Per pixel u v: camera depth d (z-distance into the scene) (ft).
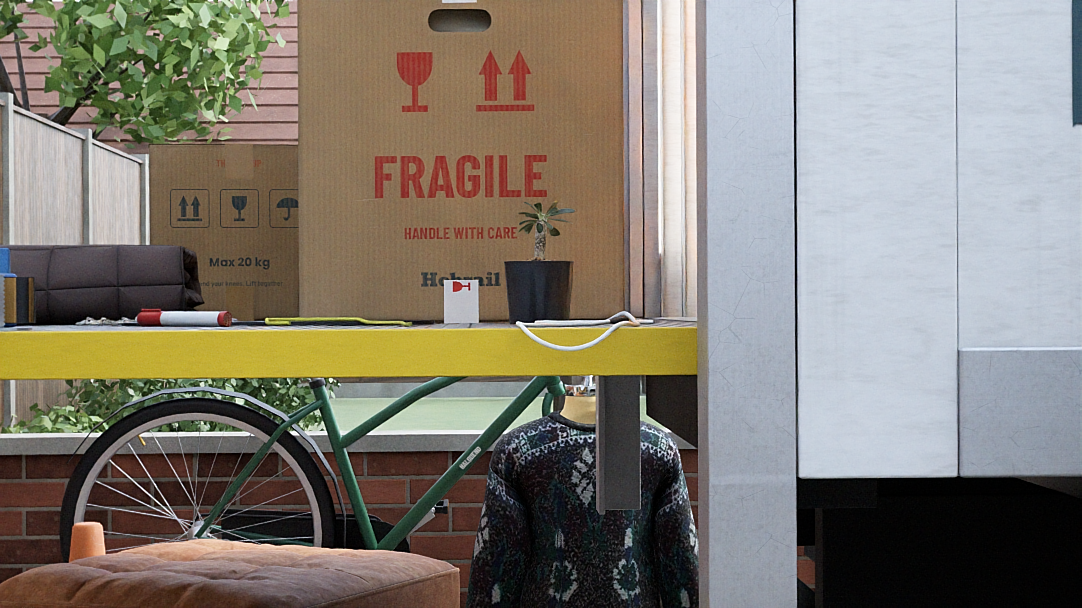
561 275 8.920
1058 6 7.069
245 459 18.819
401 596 12.938
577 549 15.292
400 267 9.938
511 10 9.928
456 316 9.932
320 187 9.946
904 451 7.054
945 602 9.089
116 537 18.785
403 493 18.862
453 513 18.875
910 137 7.054
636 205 13.708
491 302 9.930
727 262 7.046
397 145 9.940
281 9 74.522
